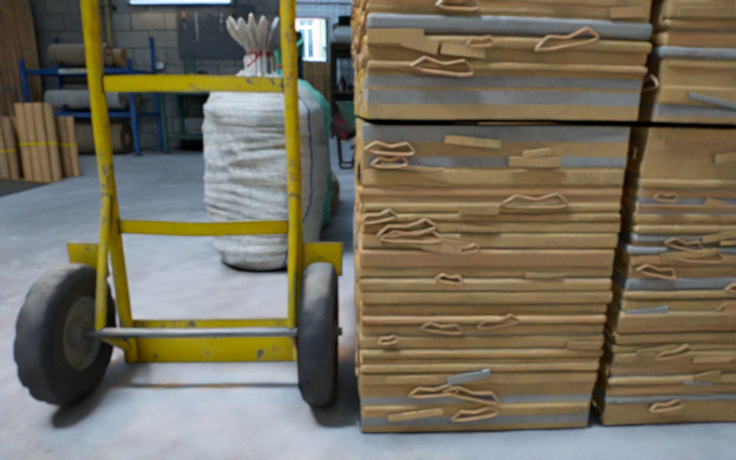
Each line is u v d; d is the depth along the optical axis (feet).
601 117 2.126
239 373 3.079
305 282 2.545
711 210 2.278
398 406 2.476
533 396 2.498
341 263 2.971
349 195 9.459
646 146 2.200
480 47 1.994
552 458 2.348
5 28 15.885
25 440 2.412
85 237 6.215
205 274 4.887
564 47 2.013
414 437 2.498
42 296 2.416
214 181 4.807
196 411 2.690
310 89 6.353
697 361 2.466
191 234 2.843
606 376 2.528
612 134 2.164
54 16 17.710
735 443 2.451
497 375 2.440
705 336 2.438
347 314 3.958
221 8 17.816
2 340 3.442
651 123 2.447
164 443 2.423
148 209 7.941
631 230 2.322
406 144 2.109
